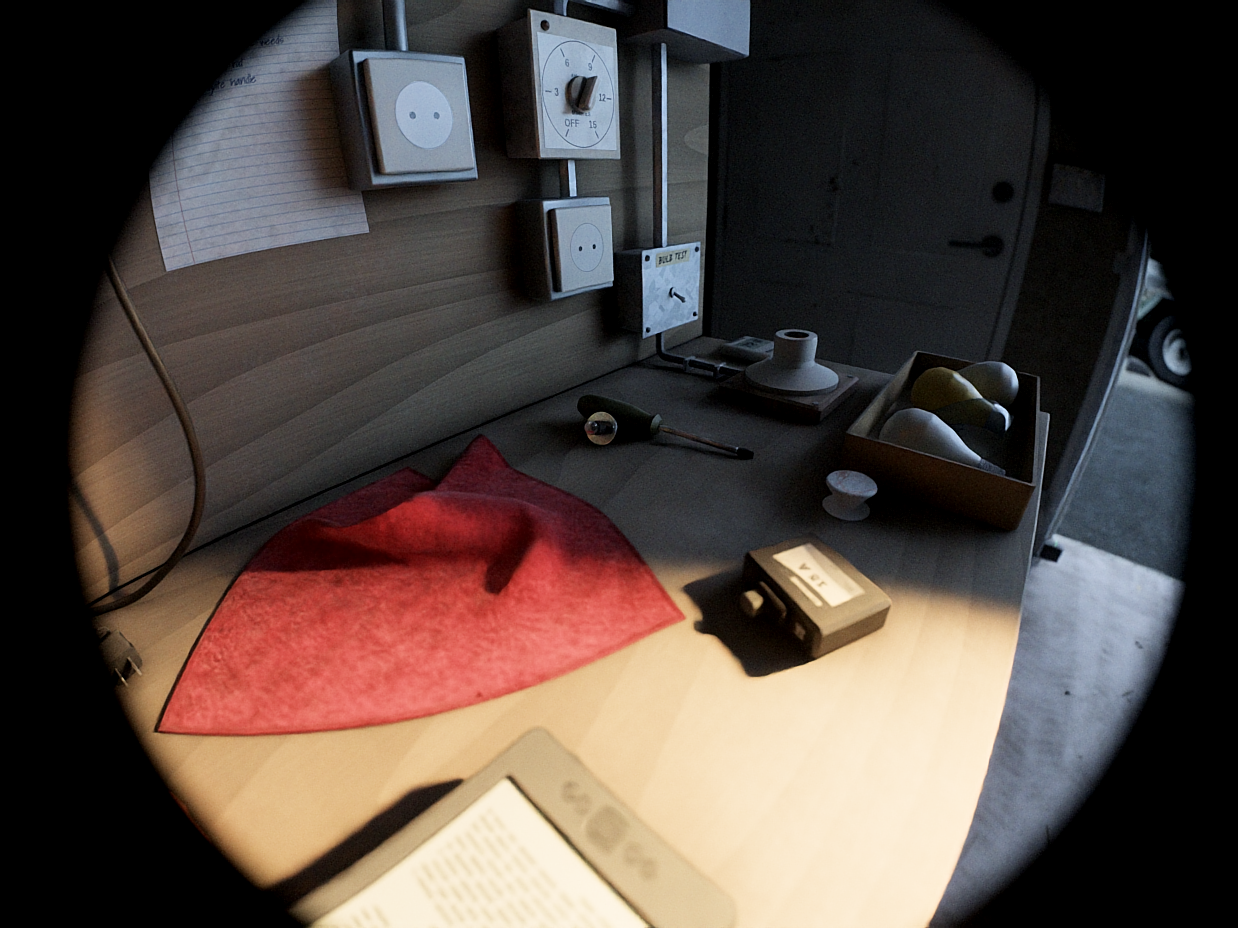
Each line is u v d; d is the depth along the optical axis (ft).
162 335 1.012
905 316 5.159
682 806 0.682
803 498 1.360
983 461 1.297
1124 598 4.589
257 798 0.665
